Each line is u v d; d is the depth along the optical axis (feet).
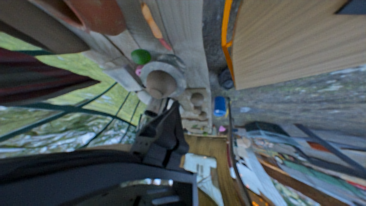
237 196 8.954
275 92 4.281
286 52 0.921
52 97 1.111
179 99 1.991
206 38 2.724
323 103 4.675
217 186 7.638
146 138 0.226
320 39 0.879
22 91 1.090
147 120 1.177
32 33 0.942
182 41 0.817
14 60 1.089
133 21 0.792
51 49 1.006
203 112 2.116
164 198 0.252
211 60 3.502
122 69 1.210
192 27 0.700
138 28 0.815
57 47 1.006
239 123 9.168
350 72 3.513
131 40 0.926
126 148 1.874
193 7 0.633
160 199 0.242
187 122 2.944
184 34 0.753
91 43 1.107
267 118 6.766
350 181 5.838
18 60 1.097
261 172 24.513
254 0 0.701
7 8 0.920
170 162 0.220
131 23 0.808
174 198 0.279
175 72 0.841
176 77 0.904
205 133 3.760
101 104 25.129
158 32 0.740
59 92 1.128
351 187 14.819
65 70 1.176
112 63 1.339
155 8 0.688
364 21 0.840
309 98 4.470
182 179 0.245
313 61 1.001
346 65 1.049
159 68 0.824
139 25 0.795
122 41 0.971
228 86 3.353
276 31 0.807
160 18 0.712
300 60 0.985
